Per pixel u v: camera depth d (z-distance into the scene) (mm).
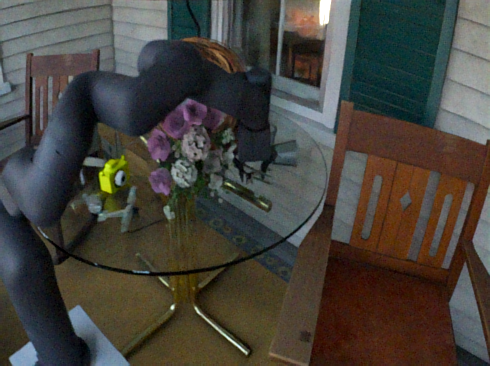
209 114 917
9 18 1921
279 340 718
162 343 1388
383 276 1115
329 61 1466
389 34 1195
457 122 1160
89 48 2546
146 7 2241
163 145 881
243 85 717
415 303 1008
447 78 1128
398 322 953
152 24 2253
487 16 948
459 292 1341
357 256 1187
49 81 2361
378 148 1066
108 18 2598
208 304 1589
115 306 1517
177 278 1428
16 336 1275
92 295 1550
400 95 1245
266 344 1429
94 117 539
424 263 1117
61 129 467
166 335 1424
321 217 1096
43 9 2112
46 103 1900
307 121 1616
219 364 1332
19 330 1304
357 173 1551
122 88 481
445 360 831
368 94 1349
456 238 1293
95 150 1152
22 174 465
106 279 1646
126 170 997
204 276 1735
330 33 1432
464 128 1145
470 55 1047
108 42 2673
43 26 2161
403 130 1024
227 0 1763
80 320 709
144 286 1640
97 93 522
